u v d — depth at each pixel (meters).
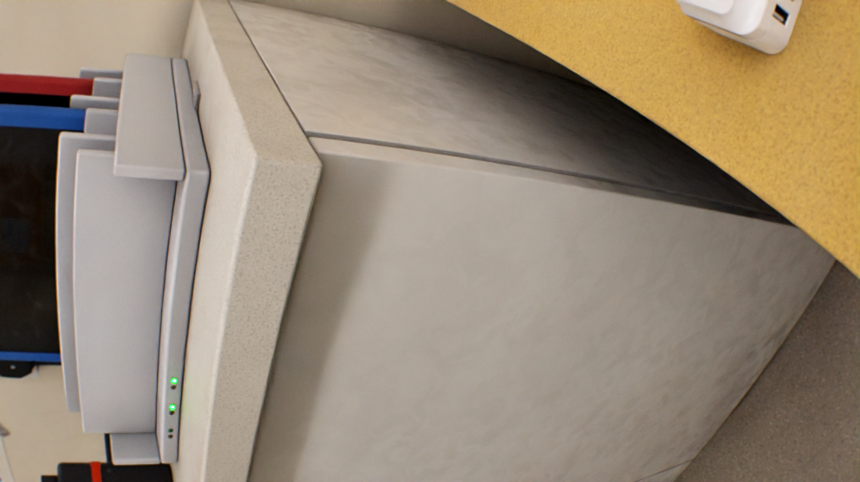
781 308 0.686
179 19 0.532
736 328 0.642
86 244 0.348
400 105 0.390
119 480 0.472
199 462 0.362
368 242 0.332
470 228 0.359
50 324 0.450
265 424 0.384
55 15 0.465
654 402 0.649
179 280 0.363
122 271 0.372
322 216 0.309
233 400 0.330
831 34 0.181
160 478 0.494
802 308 0.734
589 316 0.473
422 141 0.341
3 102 0.389
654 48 0.261
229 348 0.306
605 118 0.624
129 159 0.312
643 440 0.710
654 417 0.679
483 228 0.364
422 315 0.386
